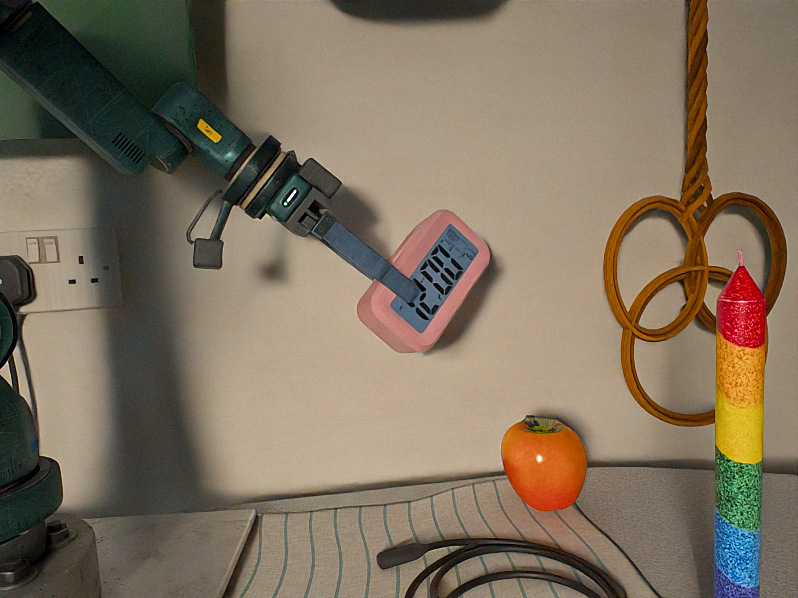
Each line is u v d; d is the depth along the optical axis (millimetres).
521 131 722
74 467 690
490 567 490
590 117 732
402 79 696
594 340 763
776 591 443
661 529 537
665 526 542
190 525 558
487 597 452
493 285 737
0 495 392
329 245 594
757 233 779
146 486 704
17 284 628
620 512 572
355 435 733
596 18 721
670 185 756
